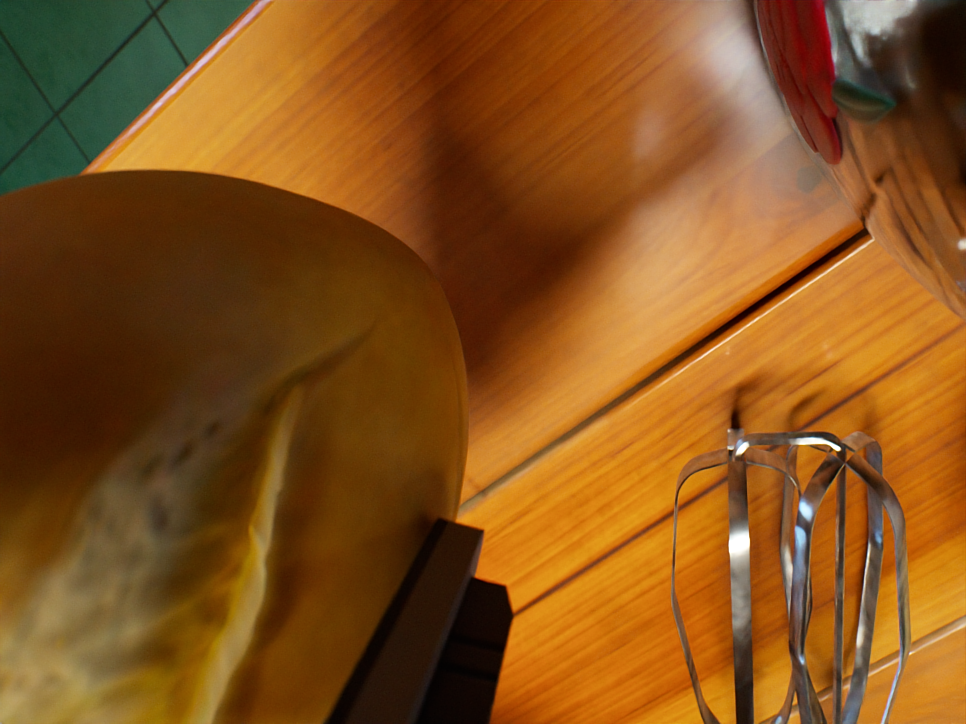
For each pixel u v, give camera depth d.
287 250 0.072
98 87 1.134
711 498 0.203
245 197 0.075
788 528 0.195
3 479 0.051
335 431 0.068
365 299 0.076
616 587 0.214
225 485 0.061
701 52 0.170
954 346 0.186
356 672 0.052
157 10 1.096
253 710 0.062
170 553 0.057
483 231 0.187
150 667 0.057
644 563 0.211
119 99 1.137
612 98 0.175
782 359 0.190
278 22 0.176
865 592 0.198
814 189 0.177
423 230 0.188
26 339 0.054
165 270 0.062
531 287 0.190
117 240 0.061
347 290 0.075
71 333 0.056
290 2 0.174
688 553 0.209
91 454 0.054
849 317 0.186
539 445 0.203
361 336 0.073
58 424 0.053
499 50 0.174
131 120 1.145
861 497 0.200
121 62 1.120
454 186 0.184
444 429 0.082
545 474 0.205
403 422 0.075
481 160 0.181
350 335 0.072
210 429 0.060
